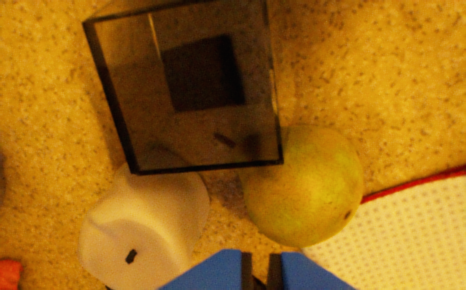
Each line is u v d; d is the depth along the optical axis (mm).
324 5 253
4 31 299
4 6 289
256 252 370
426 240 325
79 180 361
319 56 270
